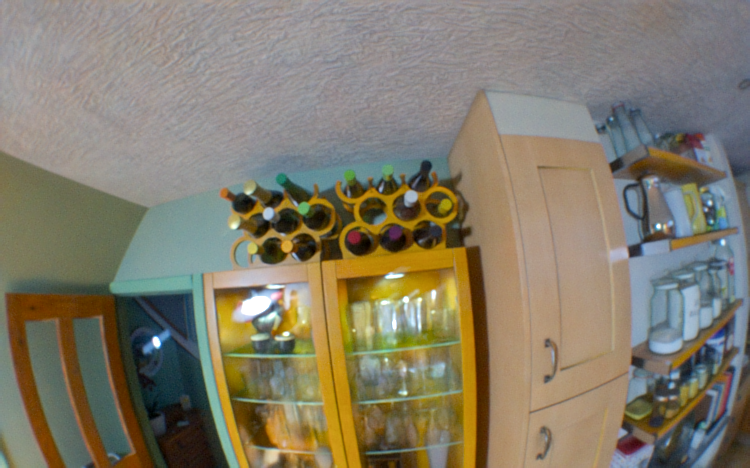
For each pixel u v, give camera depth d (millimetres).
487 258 750
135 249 1052
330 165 1040
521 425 518
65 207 565
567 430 509
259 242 835
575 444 501
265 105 599
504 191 587
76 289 770
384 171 702
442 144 940
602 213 567
